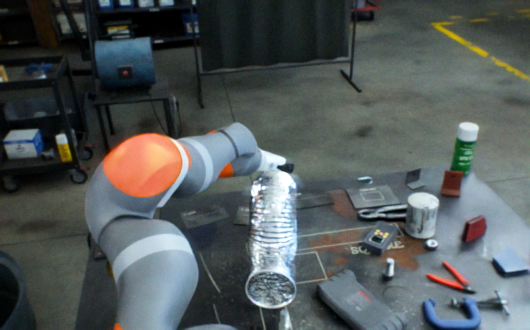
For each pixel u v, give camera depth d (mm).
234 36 4499
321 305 1353
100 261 1532
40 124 3953
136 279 776
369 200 1748
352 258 1507
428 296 1372
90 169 3456
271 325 1301
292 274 1310
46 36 6095
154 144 931
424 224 1539
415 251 1527
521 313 1315
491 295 1370
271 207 1281
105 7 5704
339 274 1395
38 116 3911
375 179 1873
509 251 1493
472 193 1778
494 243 1549
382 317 1262
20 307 1488
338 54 4794
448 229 1612
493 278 1423
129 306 748
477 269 1455
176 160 960
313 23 4612
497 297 1363
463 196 1764
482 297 1364
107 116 4037
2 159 3466
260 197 1302
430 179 1862
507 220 1643
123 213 925
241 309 1349
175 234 848
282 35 4621
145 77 3595
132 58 3515
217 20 4446
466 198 1753
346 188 1827
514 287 1393
